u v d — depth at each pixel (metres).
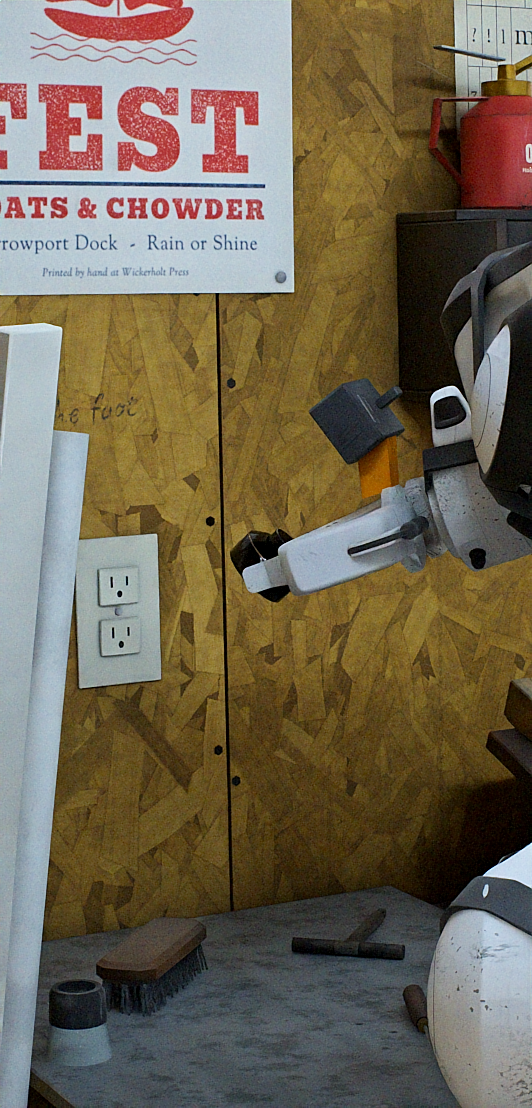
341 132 1.768
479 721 1.885
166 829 1.756
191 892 1.772
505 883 0.756
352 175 1.776
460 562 1.860
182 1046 1.466
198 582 1.748
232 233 1.730
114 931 1.734
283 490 1.775
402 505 1.521
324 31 1.751
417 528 1.445
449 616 1.860
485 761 1.892
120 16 1.667
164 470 1.725
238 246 1.733
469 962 0.743
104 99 1.668
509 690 1.776
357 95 1.771
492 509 1.464
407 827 1.862
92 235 1.675
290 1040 1.474
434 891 1.881
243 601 1.768
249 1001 1.557
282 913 1.776
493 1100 0.740
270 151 1.738
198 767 1.764
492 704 1.889
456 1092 0.758
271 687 1.788
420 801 1.865
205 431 1.738
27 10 1.632
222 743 1.772
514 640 1.893
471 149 1.767
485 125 1.754
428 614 1.850
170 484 1.728
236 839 1.787
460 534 1.475
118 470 1.707
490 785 1.897
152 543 1.723
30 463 0.948
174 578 1.738
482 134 1.756
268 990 1.581
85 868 1.726
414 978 1.601
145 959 1.533
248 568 1.522
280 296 1.757
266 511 1.770
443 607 1.857
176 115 1.697
